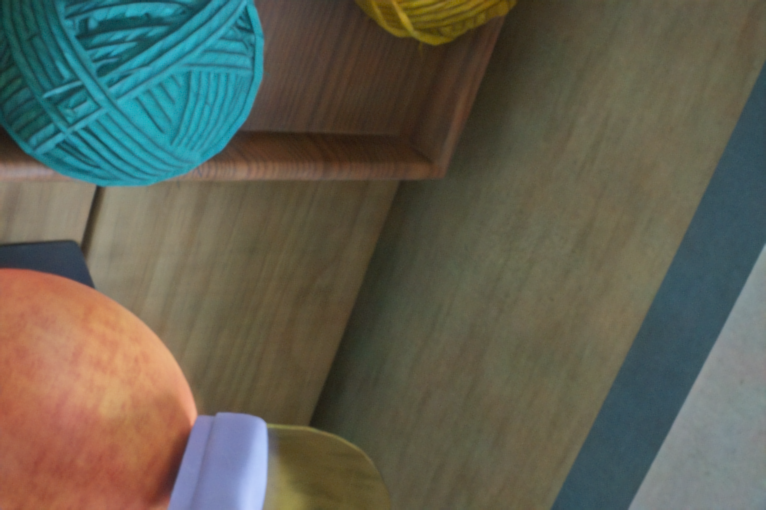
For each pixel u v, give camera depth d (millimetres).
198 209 545
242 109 429
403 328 640
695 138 504
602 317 544
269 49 509
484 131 593
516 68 576
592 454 550
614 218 537
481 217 596
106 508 193
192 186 537
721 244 497
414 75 563
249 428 204
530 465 578
